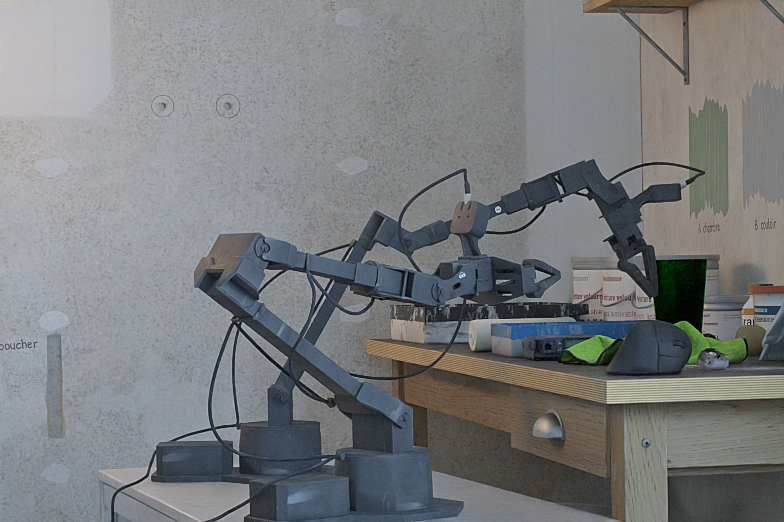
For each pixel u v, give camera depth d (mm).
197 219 3872
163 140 3858
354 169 3940
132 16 3846
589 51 4047
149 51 3853
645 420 2494
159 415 3854
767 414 2542
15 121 3797
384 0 3955
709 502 3733
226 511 2485
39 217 3806
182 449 2965
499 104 4006
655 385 2444
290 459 2507
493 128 4003
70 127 3820
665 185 2982
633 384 2438
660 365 2510
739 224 3566
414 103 3967
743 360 2780
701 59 3737
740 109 3552
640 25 4071
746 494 3554
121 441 3838
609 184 2980
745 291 3544
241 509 2611
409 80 3965
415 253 3966
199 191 3873
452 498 2693
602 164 4052
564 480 4032
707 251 3723
